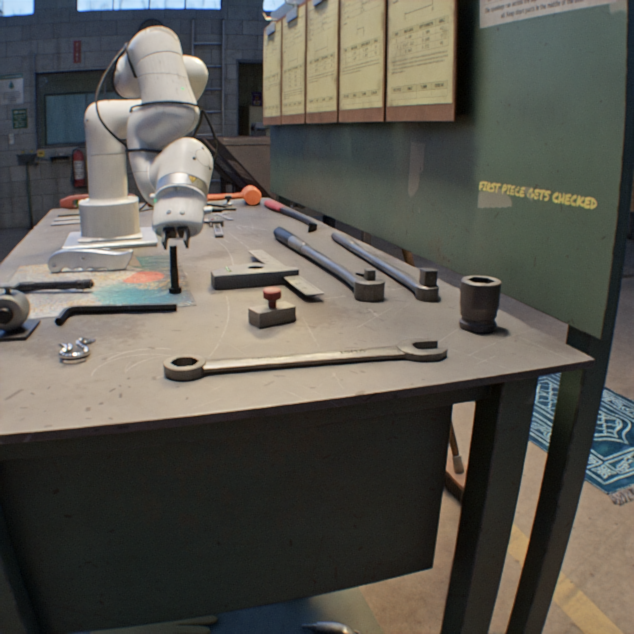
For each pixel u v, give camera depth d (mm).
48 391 504
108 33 6759
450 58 770
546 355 607
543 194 661
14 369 548
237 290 836
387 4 989
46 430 438
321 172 1427
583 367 594
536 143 661
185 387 522
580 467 685
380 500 679
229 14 7154
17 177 6932
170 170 829
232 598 657
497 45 705
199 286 855
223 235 1262
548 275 668
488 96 741
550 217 654
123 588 608
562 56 593
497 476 655
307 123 1417
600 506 1764
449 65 775
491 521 675
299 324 696
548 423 2314
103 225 1133
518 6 649
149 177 866
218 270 857
